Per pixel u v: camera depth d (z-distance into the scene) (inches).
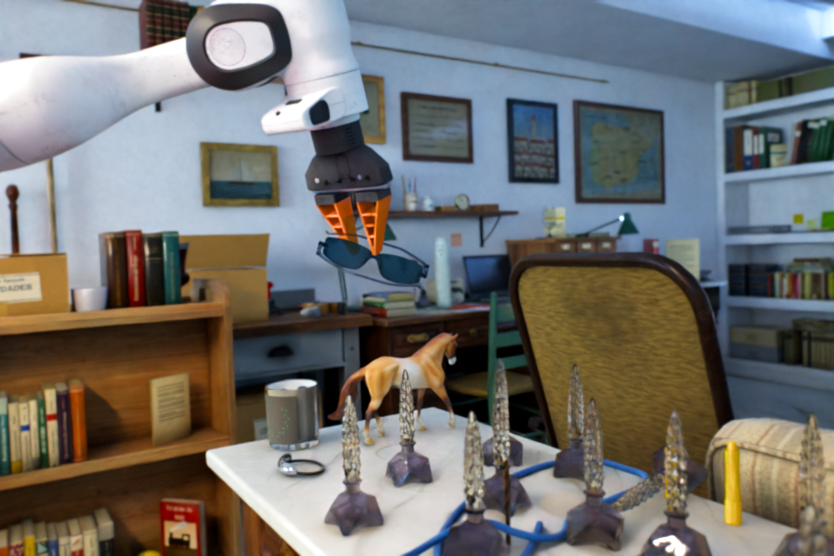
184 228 115.90
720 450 30.07
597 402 51.03
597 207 171.68
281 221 125.47
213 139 118.37
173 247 76.50
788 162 181.73
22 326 65.23
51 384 70.38
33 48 103.21
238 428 103.12
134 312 70.76
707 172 196.70
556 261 48.68
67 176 106.00
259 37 27.36
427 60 142.68
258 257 103.90
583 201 167.50
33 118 27.38
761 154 187.59
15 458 66.04
